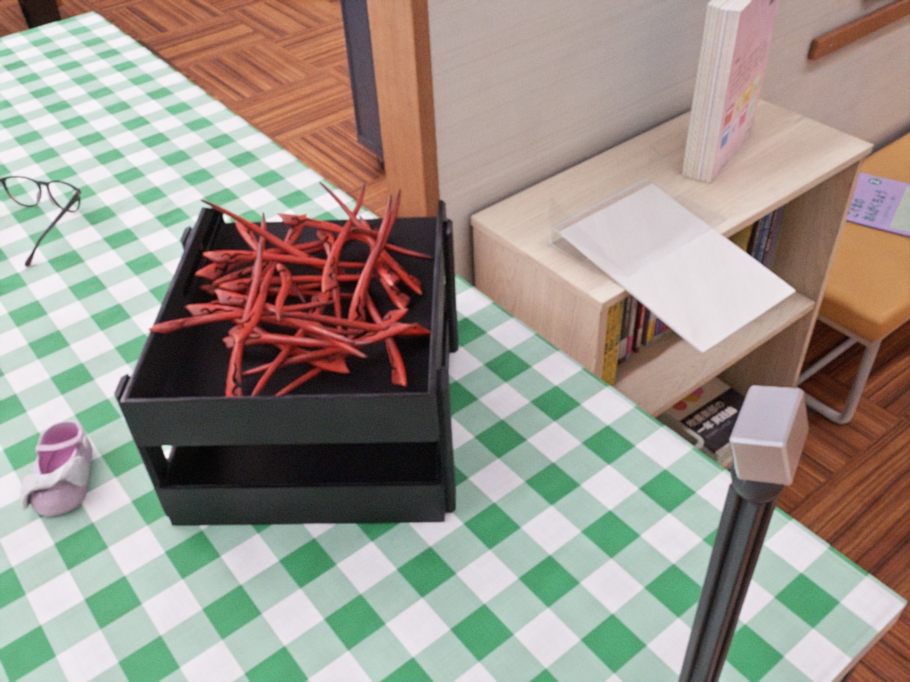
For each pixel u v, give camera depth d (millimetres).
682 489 870
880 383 2241
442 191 1410
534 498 870
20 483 915
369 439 774
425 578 807
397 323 829
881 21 1978
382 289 934
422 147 1327
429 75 1264
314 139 3339
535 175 1532
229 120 1504
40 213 1308
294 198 1307
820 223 1719
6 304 1145
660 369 1686
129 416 760
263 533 853
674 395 1632
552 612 775
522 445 923
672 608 773
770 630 753
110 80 1647
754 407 434
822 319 1929
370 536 845
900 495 1977
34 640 778
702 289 1306
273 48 3997
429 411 749
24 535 864
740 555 482
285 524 858
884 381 2246
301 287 933
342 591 801
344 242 997
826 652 736
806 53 1883
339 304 897
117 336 1086
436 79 1284
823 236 1727
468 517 856
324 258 981
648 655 741
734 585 500
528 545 829
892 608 763
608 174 1544
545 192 1509
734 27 1328
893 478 2013
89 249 1231
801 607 768
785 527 831
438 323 813
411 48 1228
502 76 1363
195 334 893
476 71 1324
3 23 4379
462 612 779
